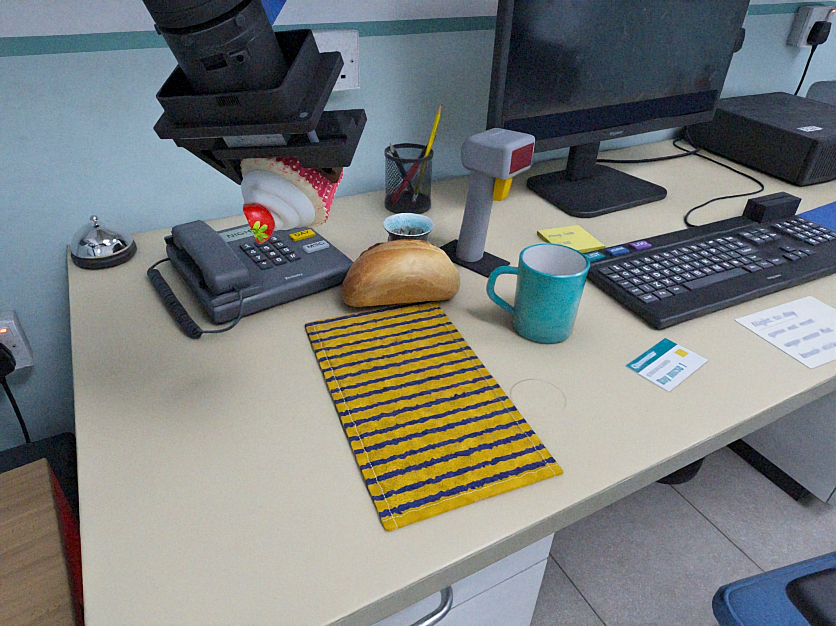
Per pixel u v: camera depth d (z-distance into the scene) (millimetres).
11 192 796
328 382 604
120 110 807
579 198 1015
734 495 1406
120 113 809
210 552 443
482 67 1043
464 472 510
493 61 816
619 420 574
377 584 425
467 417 567
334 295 752
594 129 963
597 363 649
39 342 919
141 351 645
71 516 738
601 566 1239
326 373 616
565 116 914
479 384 608
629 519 1340
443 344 665
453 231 919
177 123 342
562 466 523
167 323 691
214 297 669
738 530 1323
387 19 918
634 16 883
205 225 770
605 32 871
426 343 666
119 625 396
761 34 1347
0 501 651
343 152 331
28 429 987
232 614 404
